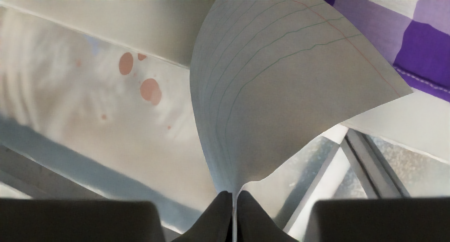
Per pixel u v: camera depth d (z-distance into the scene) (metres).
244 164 0.146
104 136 1.284
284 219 1.328
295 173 1.301
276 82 0.168
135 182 1.309
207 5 0.322
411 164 1.294
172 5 0.323
